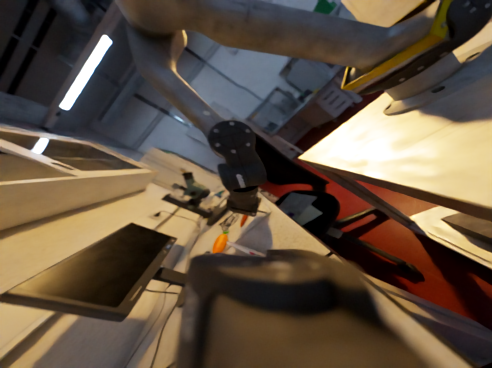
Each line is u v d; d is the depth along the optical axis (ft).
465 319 1.026
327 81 6.758
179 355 0.204
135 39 0.506
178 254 2.546
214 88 8.019
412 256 1.778
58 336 1.120
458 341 0.748
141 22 0.457
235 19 0.475
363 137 0.831
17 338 0.933
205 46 7.322
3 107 3.772
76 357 1.073
